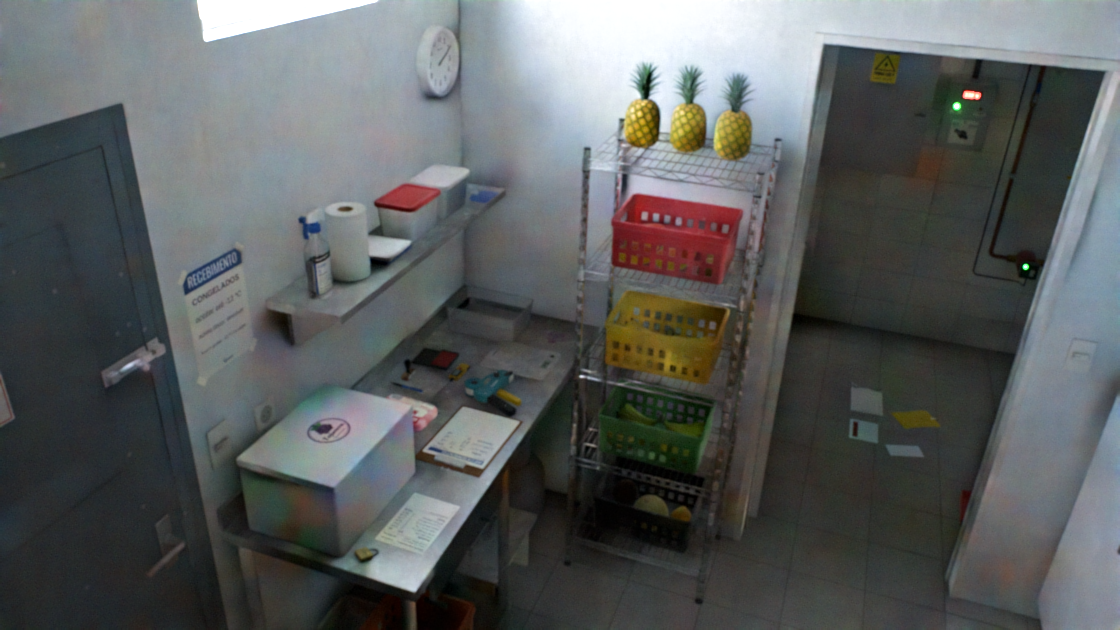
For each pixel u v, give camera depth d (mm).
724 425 2972
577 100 3100
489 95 3209
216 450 2259
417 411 2812
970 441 4387
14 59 1543
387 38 2694
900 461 4217
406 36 2799
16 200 1593
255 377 2380
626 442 3233
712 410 3271
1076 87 4498
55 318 1720
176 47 1893
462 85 3230
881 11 2643
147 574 2035
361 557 2247
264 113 2210
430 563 2266
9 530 1713
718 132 2719
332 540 2247
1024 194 4802
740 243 3117
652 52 2935
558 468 3864
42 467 1757
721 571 3516
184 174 1986
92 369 1831
